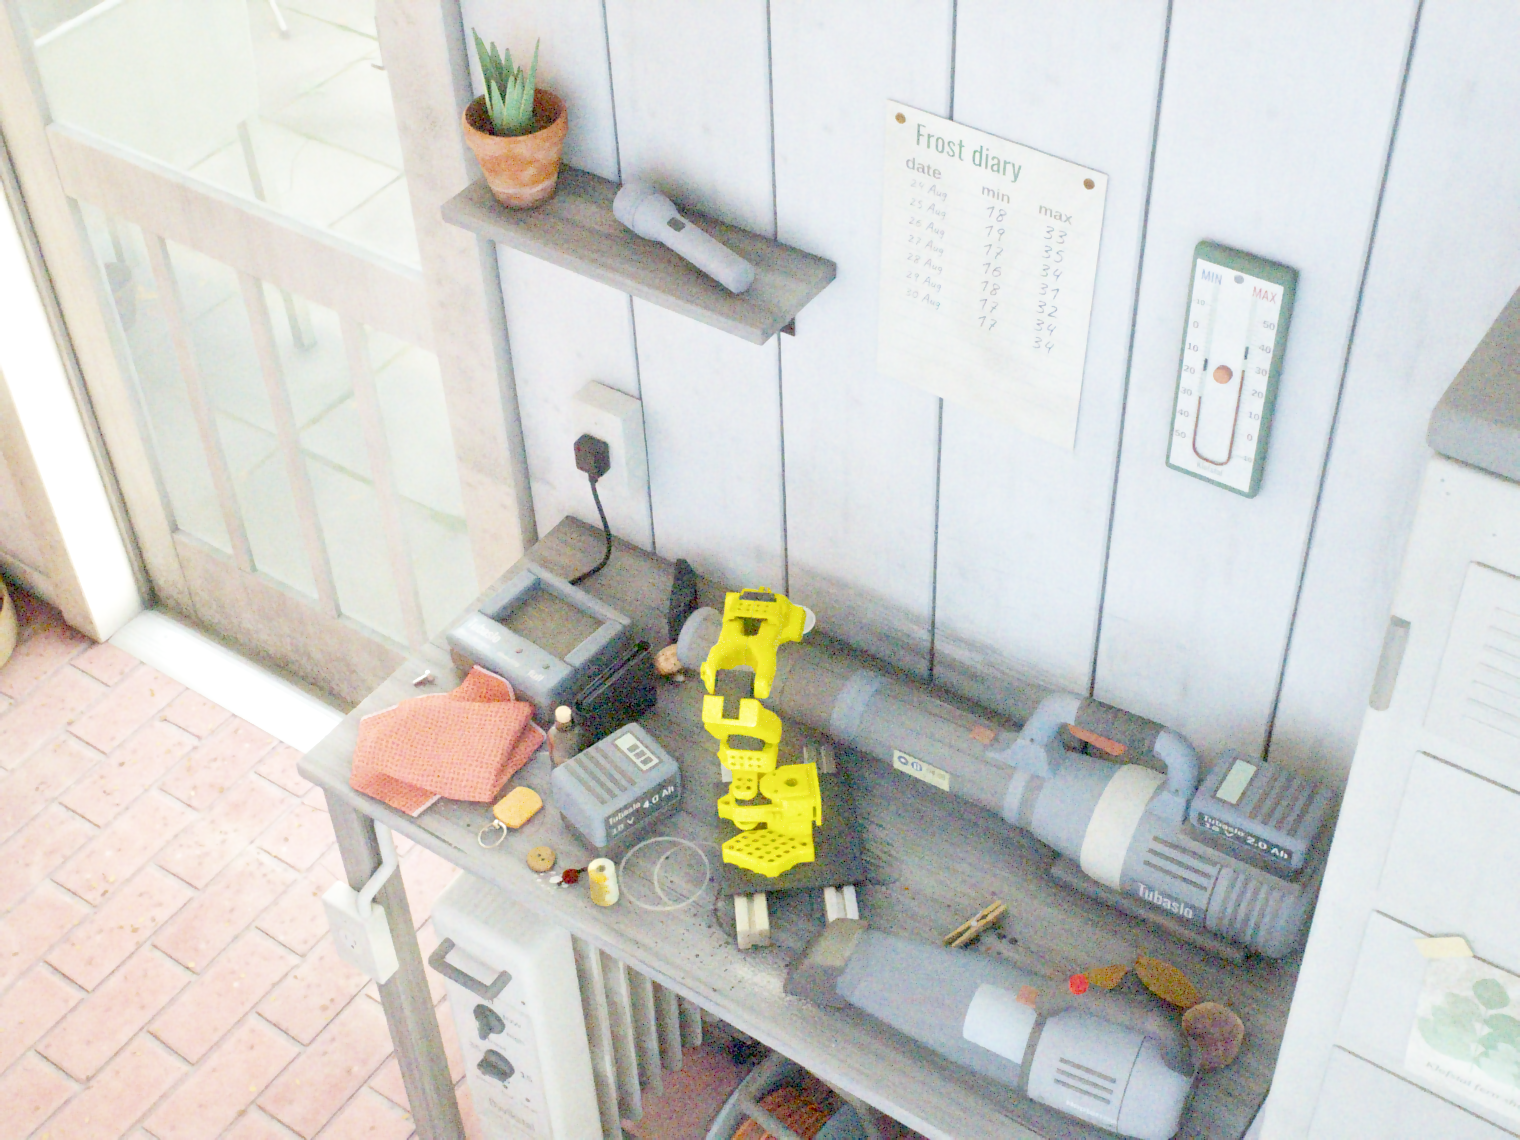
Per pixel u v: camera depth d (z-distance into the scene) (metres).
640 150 1.963
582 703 2.069
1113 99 1.610
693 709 2.169
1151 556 1.884
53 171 2.816
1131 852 1.883
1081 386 1.810
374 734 2.098
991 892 1.980
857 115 1.776
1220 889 1.847
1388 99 1.471
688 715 2.163
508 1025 2.281
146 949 2.953
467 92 2.057
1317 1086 1.465
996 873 1.996
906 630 2.161
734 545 2.251
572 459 2.335
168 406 3.061
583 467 2.217
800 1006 1.893
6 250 2.933
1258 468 1.728
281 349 2.776
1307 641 1.832
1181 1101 1.716
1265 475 1.746
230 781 3.178
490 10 1.970
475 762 2.084
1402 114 1.473
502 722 2.122
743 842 1.965
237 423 2.968
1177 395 1.730
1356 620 1.783
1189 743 1.833
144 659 3.376
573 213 1.972
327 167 2.466
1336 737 1.882
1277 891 1.827
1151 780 1.911
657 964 1.933
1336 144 1.517
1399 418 1.630
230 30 2.417
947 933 1.946
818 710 2.048
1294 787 1.813
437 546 2.842
